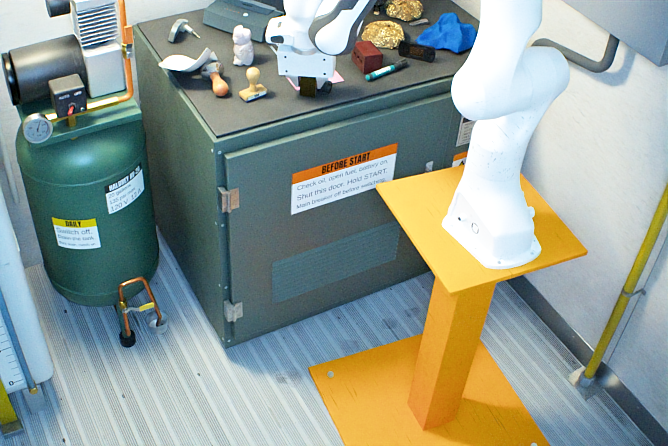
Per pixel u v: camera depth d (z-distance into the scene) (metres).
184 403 2.117
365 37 2.053
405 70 1.961
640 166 1.854
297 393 2.165
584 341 2.244
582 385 2.216
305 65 1.751
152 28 2.064
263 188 1.838
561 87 1.419
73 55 1.790
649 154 1.814
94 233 1.946
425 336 1.924
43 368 1.947
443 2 2.270
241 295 2.040
